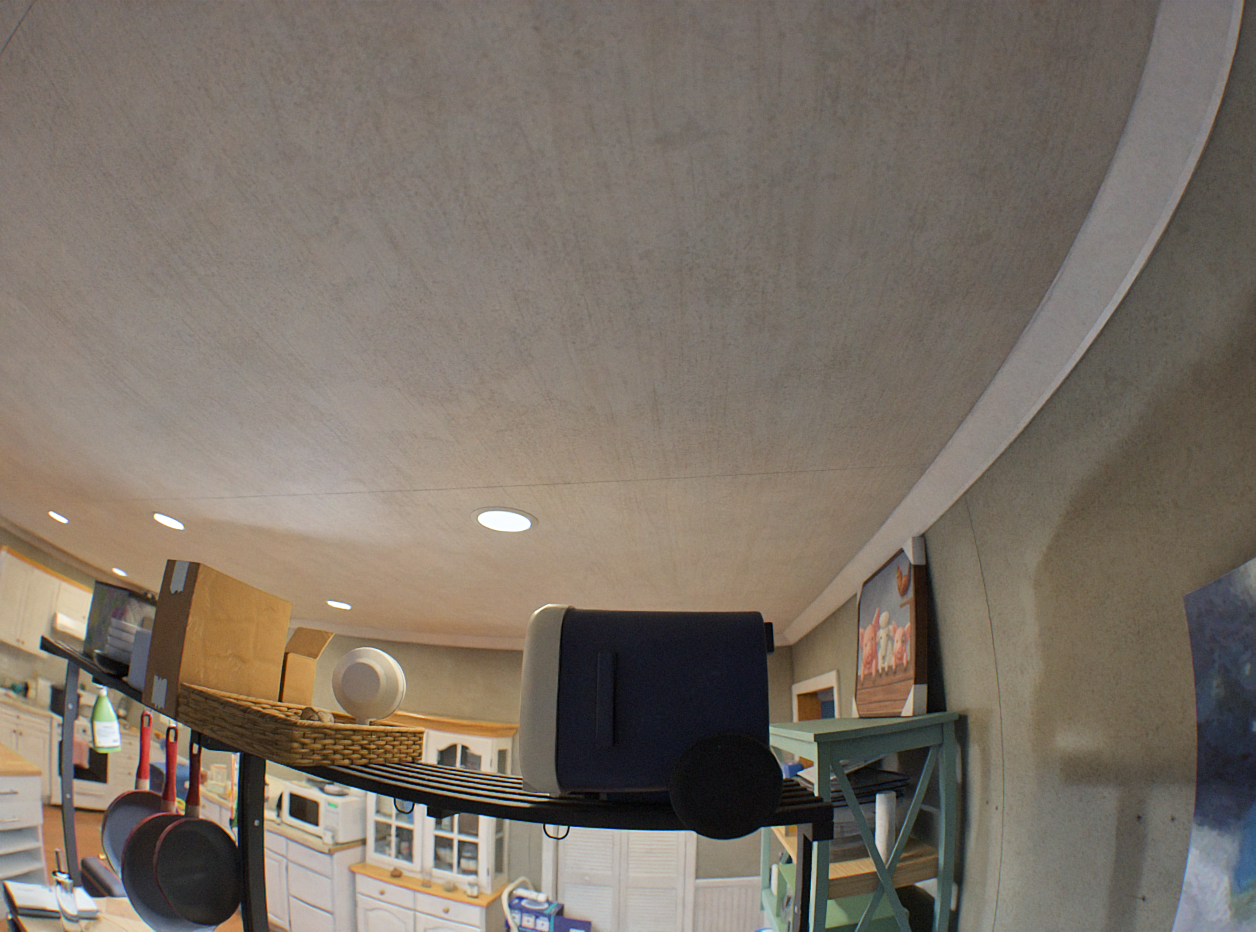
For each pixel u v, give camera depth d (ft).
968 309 1.888
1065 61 0.788
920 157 1.296
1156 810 0.849
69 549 8.551
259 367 2.351
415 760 2.738
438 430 2.955
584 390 2.590
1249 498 0.719
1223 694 0.660
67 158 0.933
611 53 1.115
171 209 1.365
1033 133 1.075
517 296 2.004
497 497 3.813
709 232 1.698
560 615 2.093
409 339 2.225
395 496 3.860
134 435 2.990
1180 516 1.099
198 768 2.238
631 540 4.603
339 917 6.274
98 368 2.186
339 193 1.485
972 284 1.755
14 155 0.739
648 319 2.121
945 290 1.813
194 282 1.743
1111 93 0.794
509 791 2.122
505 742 9.130
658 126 1.331
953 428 2.776
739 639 1.914
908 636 3.569
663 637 1.969
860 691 4.543
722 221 1.650
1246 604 0.643
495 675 10.221
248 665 2.525
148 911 1.415
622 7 0.985
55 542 8.132
